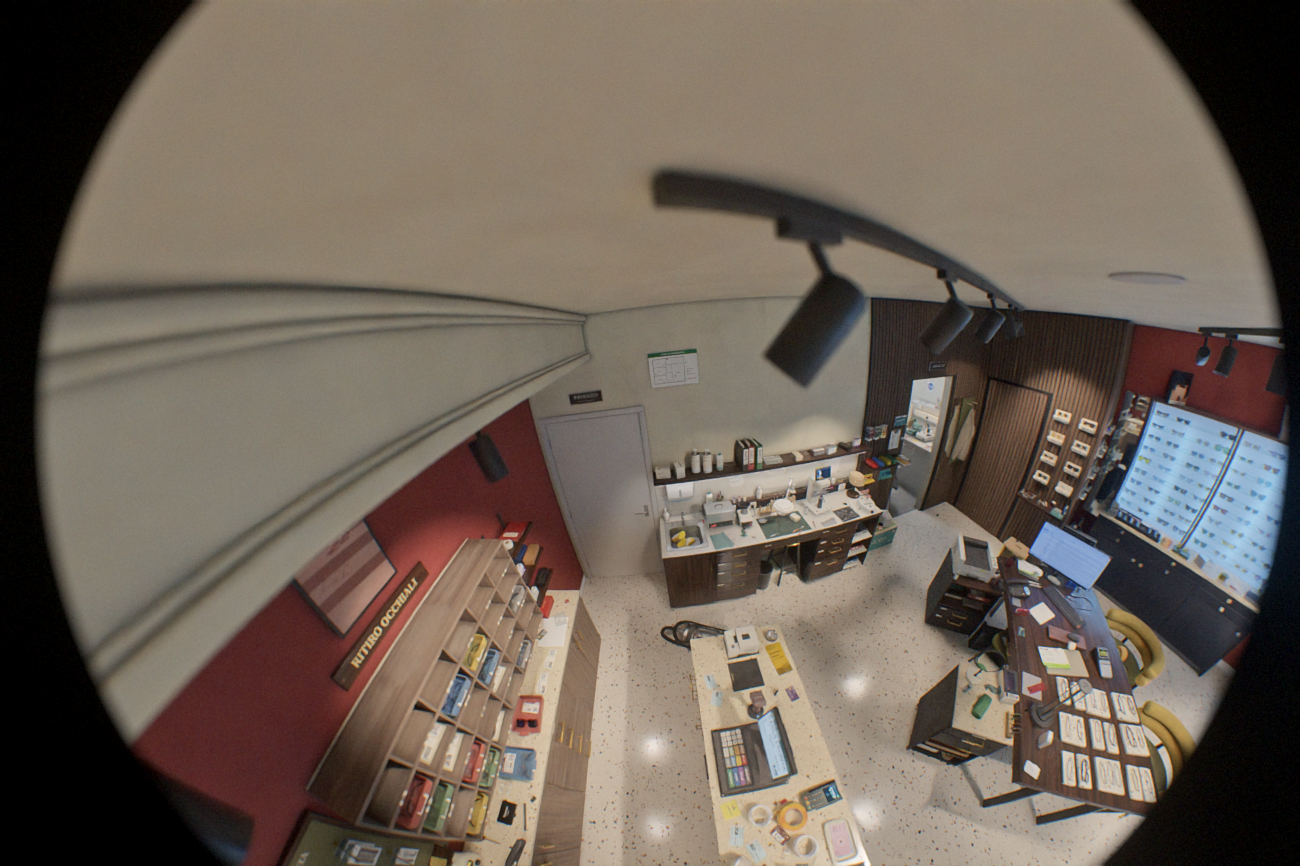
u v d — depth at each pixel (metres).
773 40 0.077
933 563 2.289
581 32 0.071
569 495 2.722
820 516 2.457
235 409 0.135
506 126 0.133
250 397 0.156
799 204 0.305
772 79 0.110
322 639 0.389
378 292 0.355
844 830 0.355
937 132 0.116
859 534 2.475
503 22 0.053
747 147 0.200
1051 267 0.322
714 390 2.432
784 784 0.627
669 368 2.347
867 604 2.155
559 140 0.167
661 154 0.211
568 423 2.475
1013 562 1.242
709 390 2.431
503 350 0.929
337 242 0.174
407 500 0.940
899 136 0.139
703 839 0.677
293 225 0.109
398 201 0.168
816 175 0.243
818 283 0.357
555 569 2.357
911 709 1.097
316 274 0.205
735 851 0.389
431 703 0.545
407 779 0.283
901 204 0.277
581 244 0.463
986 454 2.428
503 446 1.867
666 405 2.458
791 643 2.016
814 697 1.490
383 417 0.406
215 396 0.109
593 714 1.594
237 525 0.119
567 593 1.954
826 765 0.655
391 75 0.054
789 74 0.103
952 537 2.502
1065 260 0.249
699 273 0.929
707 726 0.980
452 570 1.054
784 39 0.075
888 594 2.171
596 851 0.606
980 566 1.371
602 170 0.229
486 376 0.808
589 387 2.376
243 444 0.144
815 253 0.346
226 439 0.121
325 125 0.056
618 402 2.431
